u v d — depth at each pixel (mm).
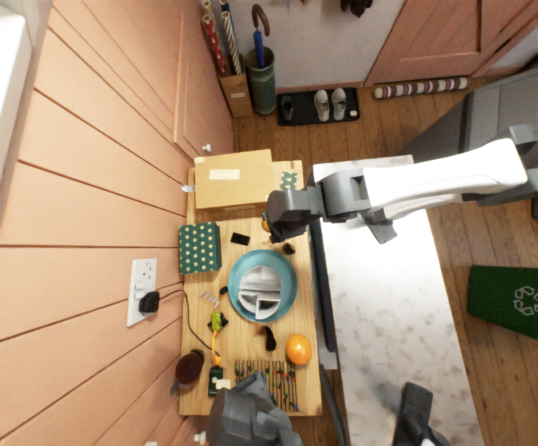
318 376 629
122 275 449
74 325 342
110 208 428
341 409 1243
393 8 1143
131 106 513
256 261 707
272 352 651
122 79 486
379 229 667
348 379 595
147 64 583
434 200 399
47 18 320
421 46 1394
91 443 359
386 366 595
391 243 664
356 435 566
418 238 662
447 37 1340
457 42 1377
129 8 521
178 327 673
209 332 676
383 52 1384
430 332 605
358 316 627
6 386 255
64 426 317
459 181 265
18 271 272
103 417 385
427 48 1410
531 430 1160
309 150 1608
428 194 286
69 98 354
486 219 1410
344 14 1162
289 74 1547
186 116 795
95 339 378
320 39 1296
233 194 648
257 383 391
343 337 618
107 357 401
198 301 699
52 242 315
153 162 587
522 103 774
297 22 1193
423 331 607
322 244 706
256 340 661
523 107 768
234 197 646
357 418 574
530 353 1234
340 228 686
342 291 645
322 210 346
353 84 1656
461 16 1218
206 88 1056
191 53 880
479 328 1280
